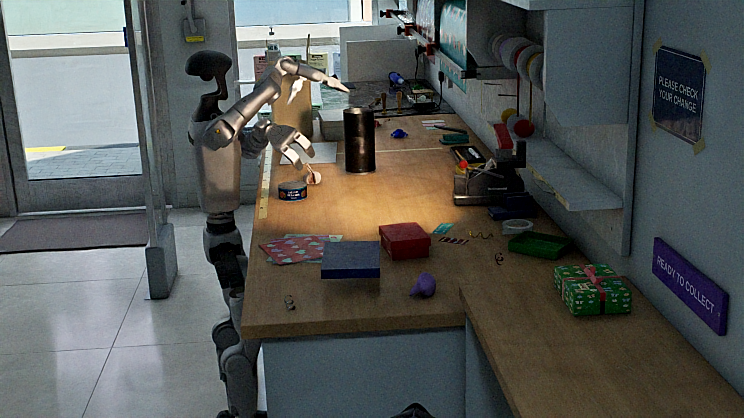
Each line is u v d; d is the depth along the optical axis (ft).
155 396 11.130
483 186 8.255
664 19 5.283
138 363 11.998
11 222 18.114
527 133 7.661
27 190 18.448
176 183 18.552
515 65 7.280
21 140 18.139
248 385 9.354
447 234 7.586
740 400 4.534
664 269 5.382
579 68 5.657
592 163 6.529
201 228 17.355
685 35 5.010
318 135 11.352
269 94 8.590
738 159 4.480
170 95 18.008
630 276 6.070
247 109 8.524
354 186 9.076
